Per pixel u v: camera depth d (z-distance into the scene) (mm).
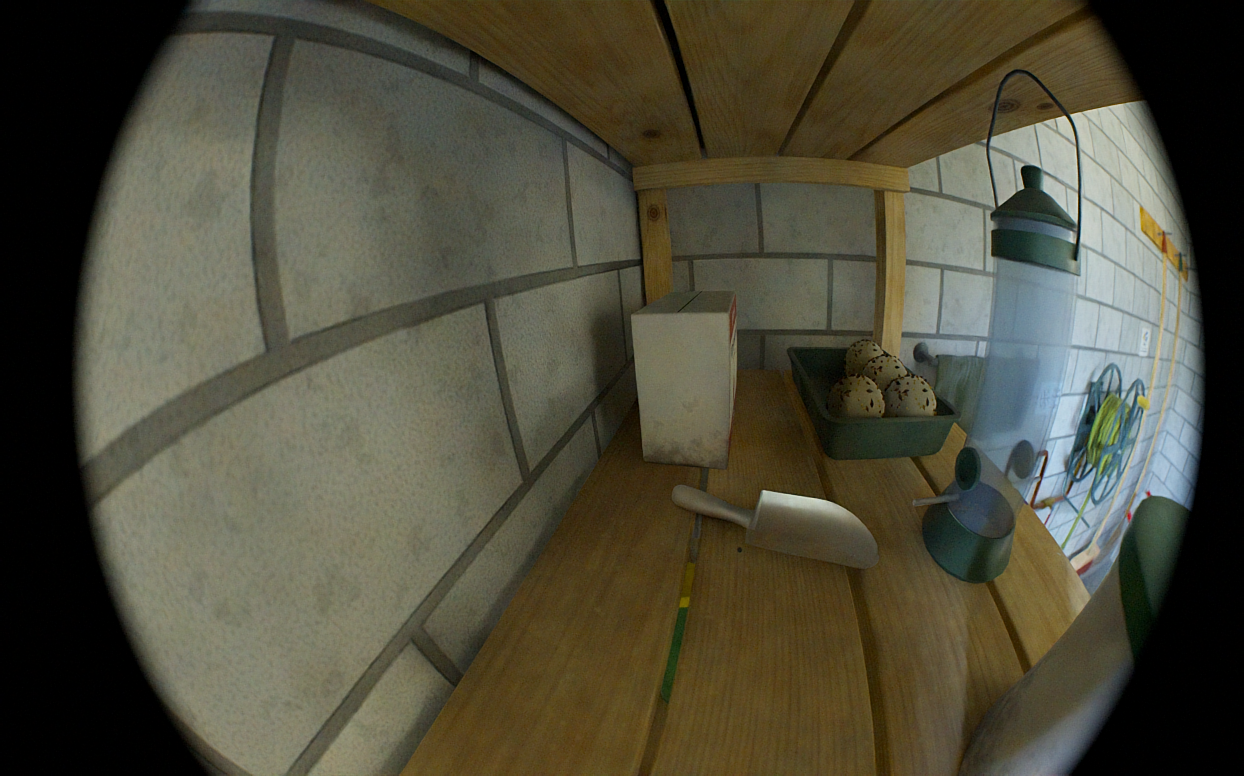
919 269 427
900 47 93
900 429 228
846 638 118
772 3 94
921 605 114
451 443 150
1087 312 241
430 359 138
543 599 170
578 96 203
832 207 448
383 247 106
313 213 70
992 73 62
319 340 80
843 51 120
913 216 402
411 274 123
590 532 225
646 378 276
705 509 210
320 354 81
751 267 520
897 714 68
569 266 279
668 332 257
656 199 461
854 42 107
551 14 103
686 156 394
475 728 89
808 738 77
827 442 260
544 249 237
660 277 499
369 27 60
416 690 94
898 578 138
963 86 95
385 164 97
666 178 429
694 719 99
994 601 90
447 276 146
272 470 58
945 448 233
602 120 256
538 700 110
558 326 263
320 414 80
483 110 151
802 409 363
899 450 236
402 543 112
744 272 526
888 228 374
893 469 231
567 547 212
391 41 75
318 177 68
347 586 79
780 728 86
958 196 352
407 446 122
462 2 75
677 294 359
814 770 61
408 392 124
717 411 264
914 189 385
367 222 95
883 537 171
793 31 114
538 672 125
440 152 127
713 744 86
